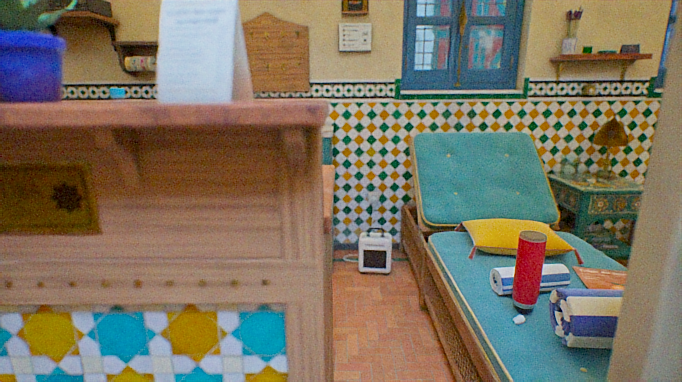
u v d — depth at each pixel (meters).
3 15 0.499
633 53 2.327
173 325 0.622
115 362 0.640
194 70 0.512
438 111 2.545
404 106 2.537
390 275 2.407
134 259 0.588
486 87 2.611
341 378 1.554
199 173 0.554
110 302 0.601
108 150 0.509
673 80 0.504
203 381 0.650
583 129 2.575
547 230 1.644
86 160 0.546
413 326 1.890
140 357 0.638
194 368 0.644
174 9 0.519
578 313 0.979
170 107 0.467
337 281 2.340
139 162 0.550
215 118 0.470
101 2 2.239
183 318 0.618
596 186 2.293
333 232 2.770
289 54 2.434
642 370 0.547
